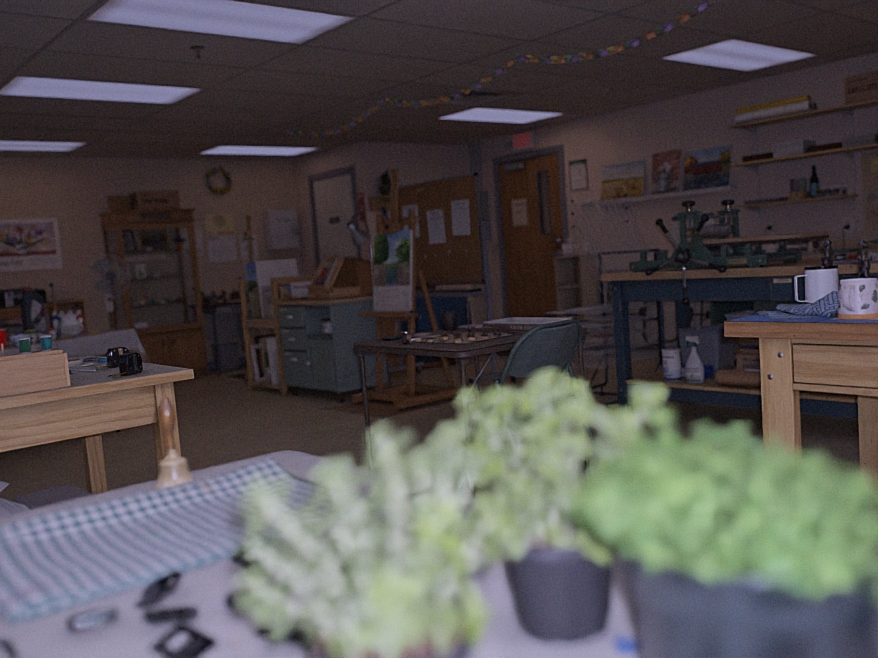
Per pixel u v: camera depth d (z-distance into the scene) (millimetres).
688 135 7476
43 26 4046
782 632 498
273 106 6526
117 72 5067
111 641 851
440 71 5721
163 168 8970
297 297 7086
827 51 6056
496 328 3889
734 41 5517
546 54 5464
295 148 9016
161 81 5393
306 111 6855
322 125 7618
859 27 5380
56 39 4273
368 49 4983
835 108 6226
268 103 6385
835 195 6452
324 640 609
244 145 8510
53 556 1096
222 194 9405
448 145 9645
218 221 9377
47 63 4736
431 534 546
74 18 3962
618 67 6055
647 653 575
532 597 771
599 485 589
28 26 4027
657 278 4793
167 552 1073
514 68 5818
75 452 5446
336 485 586
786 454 565
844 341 2065
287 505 1246
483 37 4905
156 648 787
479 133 8920
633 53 5633
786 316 2209
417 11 4271
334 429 5547
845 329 2010
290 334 6920
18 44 4319
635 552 550
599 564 763
